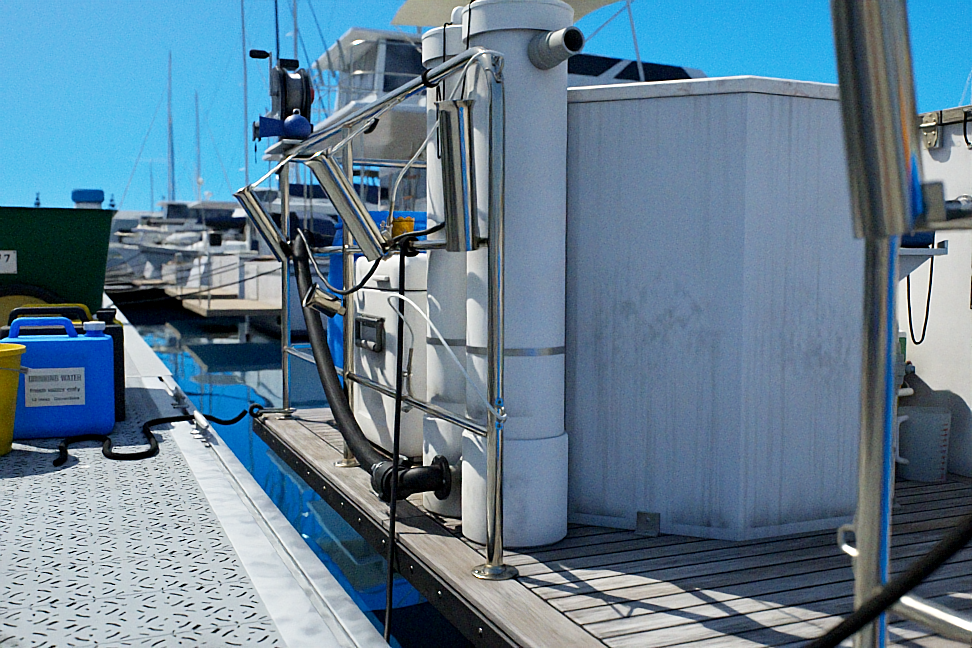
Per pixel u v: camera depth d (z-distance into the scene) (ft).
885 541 2.383
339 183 5.664
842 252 5.390
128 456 7.309
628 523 5.443
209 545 5.105
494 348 4.562
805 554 4.989
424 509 5.876
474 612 4.260
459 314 5.606
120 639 3.823
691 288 5.235
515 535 5.043
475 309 5.110
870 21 2.111
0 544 5.108
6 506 5.907
